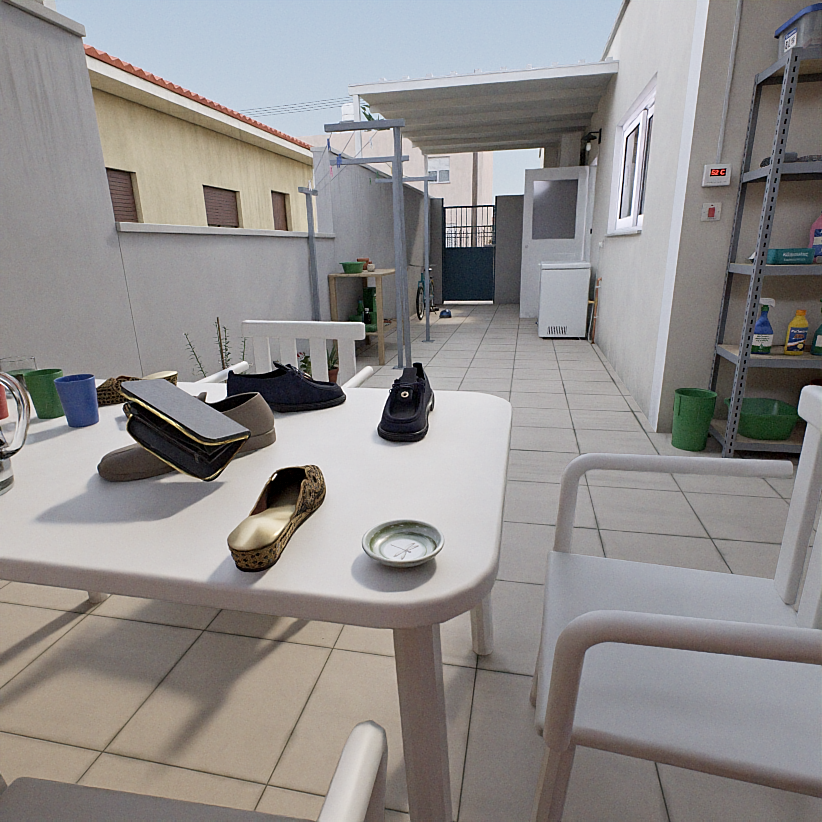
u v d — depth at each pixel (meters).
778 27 2.431
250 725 1.247
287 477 0.782
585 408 3.565
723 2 2.445
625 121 4.874
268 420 0.975
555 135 8.207
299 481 0.803
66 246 2.097
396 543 0.634
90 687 1.367
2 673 1.420
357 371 4.786
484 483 0.808
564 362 4.950
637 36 4.171
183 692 1.345
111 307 2.338
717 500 2.267
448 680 1.362
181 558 0.629
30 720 1.274
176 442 0.834
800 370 2.832
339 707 1.290
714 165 2.611
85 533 0.690
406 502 0.754
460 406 1.196
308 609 0.562
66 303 2.108
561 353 5.356
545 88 5.855
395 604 0.543
